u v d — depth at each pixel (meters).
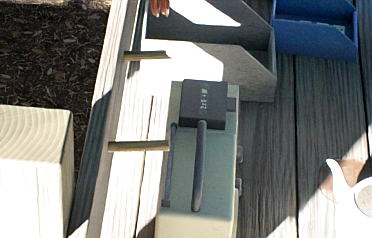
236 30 1.838
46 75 2.941
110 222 1.548
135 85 1.783
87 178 1.148
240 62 1.713
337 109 1.771
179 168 1.433
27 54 3.005
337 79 1.830
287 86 1.807
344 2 1.923
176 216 1.371
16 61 2.978
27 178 1.009
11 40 3.048
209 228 1.382
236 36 1.848
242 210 1.583
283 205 1.596
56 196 1.024
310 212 1.589
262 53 1.865
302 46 1.859
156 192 1.600
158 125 1.712
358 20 1.967
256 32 1.840
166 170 1.428
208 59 1.710
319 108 1.770
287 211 1.588
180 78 1.740
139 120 1.719
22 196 1.027
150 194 1.596
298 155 1.682
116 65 1.297
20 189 1.020
